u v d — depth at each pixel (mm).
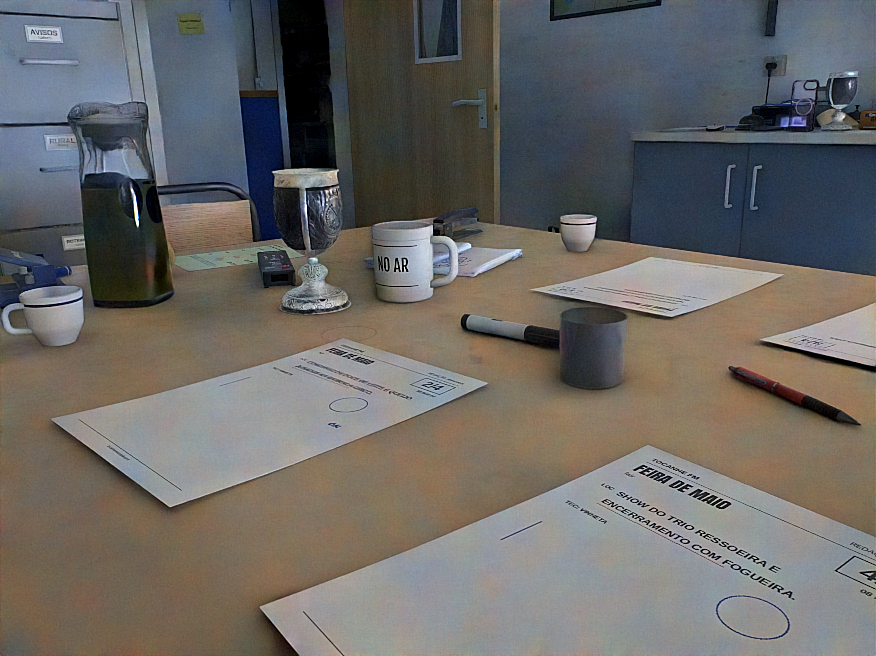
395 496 491
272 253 1208
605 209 3697
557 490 491
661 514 459
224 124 4679
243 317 931
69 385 710
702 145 2588
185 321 919
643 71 3388
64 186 2360
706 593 386
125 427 604
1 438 597
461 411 625
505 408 629
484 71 3035
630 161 3533
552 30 3734
